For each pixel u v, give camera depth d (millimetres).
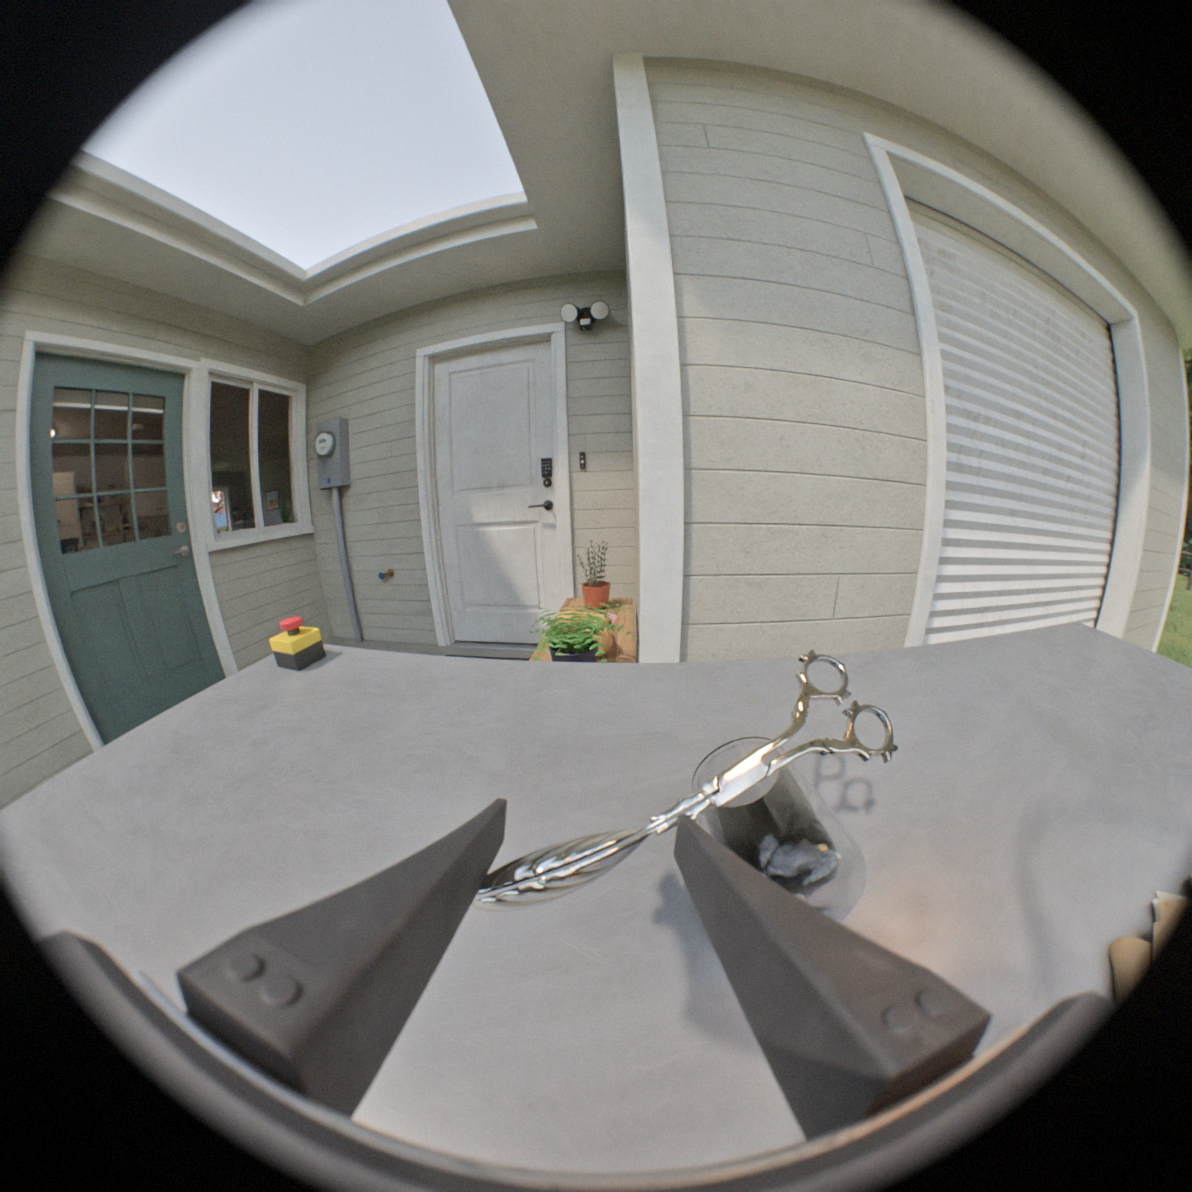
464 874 59
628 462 1905
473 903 70
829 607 709
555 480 1962
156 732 210
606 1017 89
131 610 824
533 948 127
